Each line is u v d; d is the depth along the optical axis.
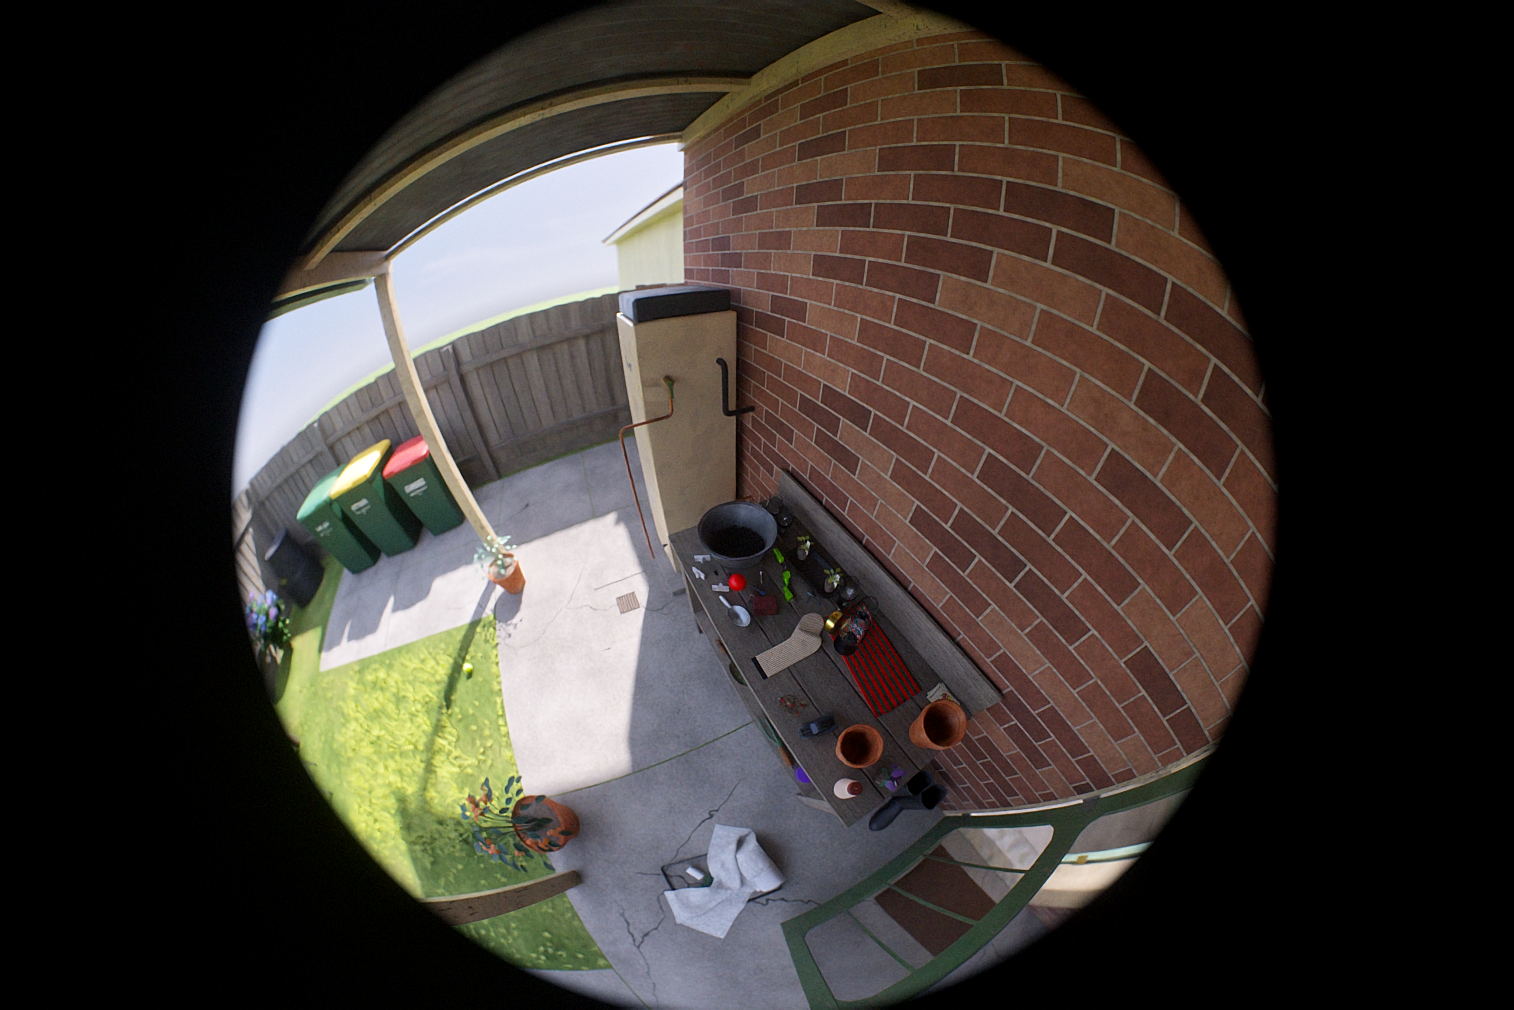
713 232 1.280
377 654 1.223
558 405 2.936
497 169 0.653
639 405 1.378
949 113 0.267
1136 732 0.267
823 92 0.434
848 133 0.492
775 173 0.785
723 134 0.861
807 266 0.893
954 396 0.655
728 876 0.802
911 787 1.035
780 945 0.502
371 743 0.703
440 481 2.022
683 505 1.792
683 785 1.191
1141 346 0.238
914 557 0.935
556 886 0.524
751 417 1.604
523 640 1.676
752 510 1.331
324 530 1.203
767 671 0.928
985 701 0.721
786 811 1.108
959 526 0.754
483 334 2.077
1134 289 0.203
